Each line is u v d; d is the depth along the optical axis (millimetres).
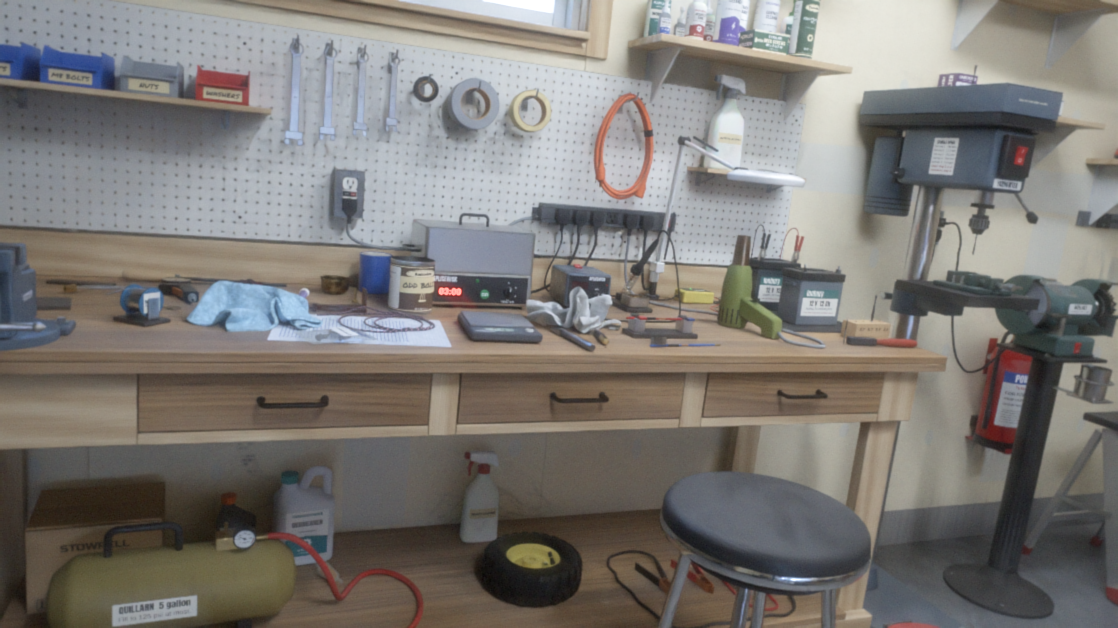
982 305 2123
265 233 1977
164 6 1821
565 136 2203
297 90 1897
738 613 1302
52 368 1269
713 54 2197
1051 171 2921
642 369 1659
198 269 1943
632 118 2263
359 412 1502
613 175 2278
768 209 2489
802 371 1811
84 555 1616
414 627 1811
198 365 1346
